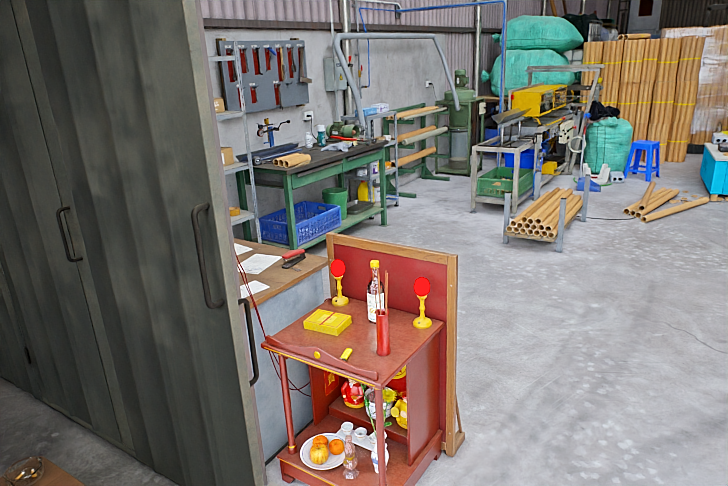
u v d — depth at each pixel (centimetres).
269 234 432.3
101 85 154.3
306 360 180.3
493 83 781.7
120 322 193.4
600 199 577.8
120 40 145.0
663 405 247.5
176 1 128.7
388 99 619.3
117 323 197.5
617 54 721.1
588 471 211.3
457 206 576.3
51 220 200.9
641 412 243.5
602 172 652.8
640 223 495.9
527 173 552.5
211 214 146.8
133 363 198.6
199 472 198.5
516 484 206.7
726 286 362.7
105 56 150.9
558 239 432.3
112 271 185.7
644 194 547.6
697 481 204.2
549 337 309.6
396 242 475.7
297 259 236.2
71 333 221.9
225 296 155.1
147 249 170.3
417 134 644.2
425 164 702.7
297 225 414.3
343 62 494.2
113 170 166.9
